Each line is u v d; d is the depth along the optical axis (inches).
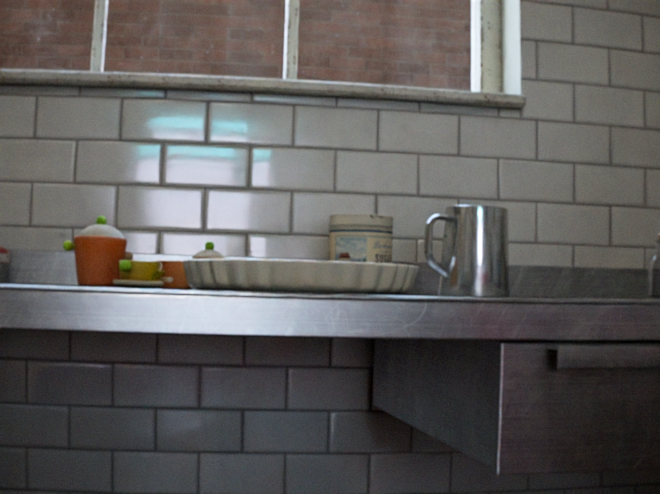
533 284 73.99
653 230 76.41
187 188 70.79
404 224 73.16
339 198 72.45
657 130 76.81
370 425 72.34
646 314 44.90
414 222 73.29
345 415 72.06
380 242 66.43
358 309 42.75
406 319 43.07
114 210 69.88
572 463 44.36
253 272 43.55
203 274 45.21
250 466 70.85
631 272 75.33
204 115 71.08
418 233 73.31
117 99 70.12
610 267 75.68
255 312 42.05
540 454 44.12
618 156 76.08
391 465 72.48
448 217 60.51
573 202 75.42
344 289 43.94
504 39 78.72
